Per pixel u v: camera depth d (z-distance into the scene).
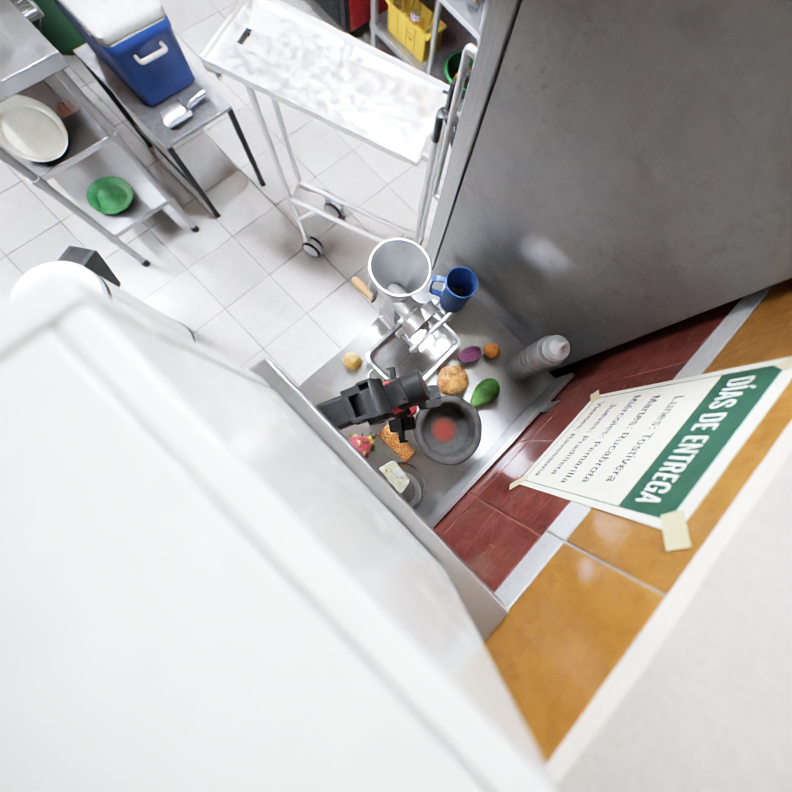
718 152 0.412
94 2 1.157
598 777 0.221
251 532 0.131
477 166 0.702
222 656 0.123
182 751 0.118
